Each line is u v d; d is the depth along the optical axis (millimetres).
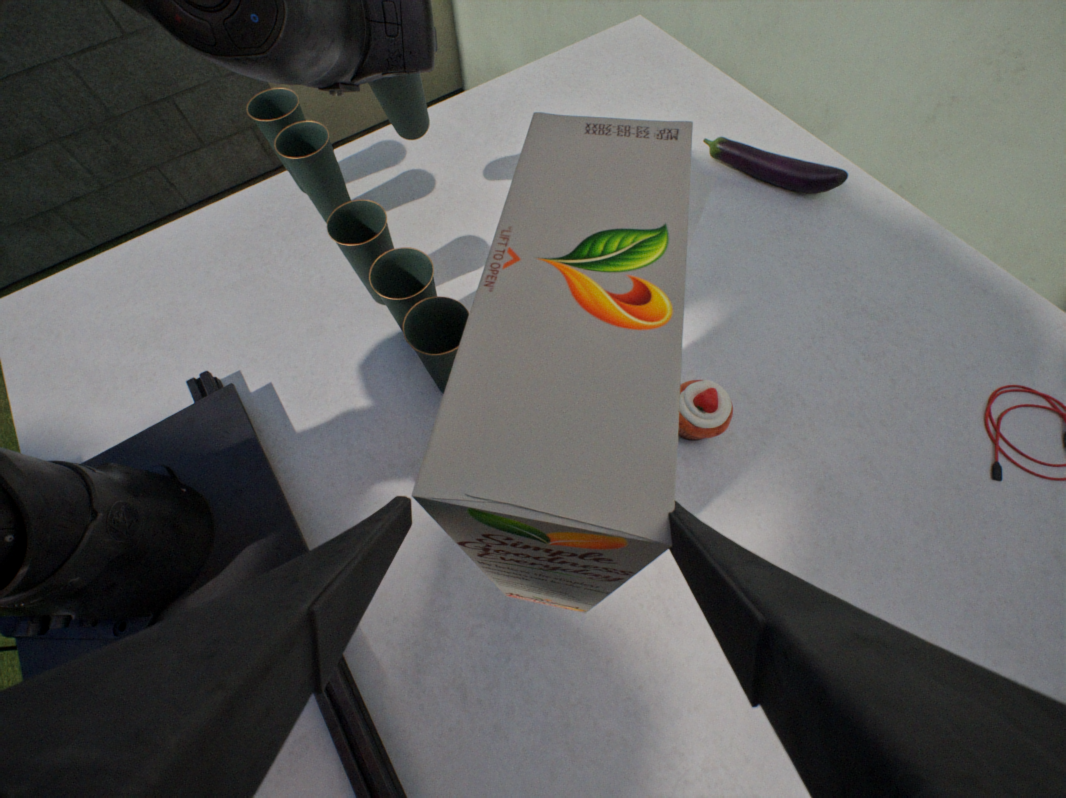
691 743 451
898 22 776
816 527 532
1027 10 651
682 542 108
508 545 166
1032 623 486
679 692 469
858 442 572
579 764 447
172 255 726
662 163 185
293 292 690
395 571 524
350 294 686
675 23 1126
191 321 673
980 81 729
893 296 660
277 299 686
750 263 691
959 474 553
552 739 456
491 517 130
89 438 601
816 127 975
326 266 709
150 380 634
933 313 647
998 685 55
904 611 494
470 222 738
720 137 745
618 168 185
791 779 438
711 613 90
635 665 480
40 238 1781
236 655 61
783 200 741
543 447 130
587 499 122
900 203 732
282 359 643
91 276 713
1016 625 486
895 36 788
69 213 1772
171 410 615
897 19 775
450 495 125
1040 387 596
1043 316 640
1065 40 636
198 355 649
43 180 1652
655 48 916
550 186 182
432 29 360
